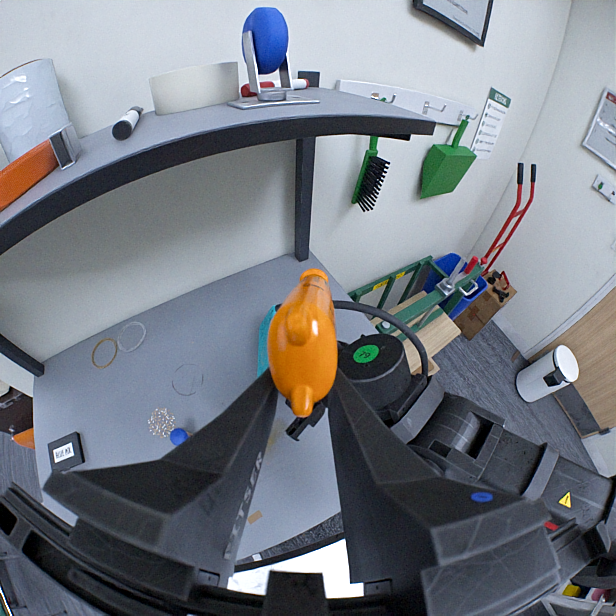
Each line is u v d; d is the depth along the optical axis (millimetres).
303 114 154
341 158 540
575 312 1010
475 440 154
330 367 70
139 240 430
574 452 954
